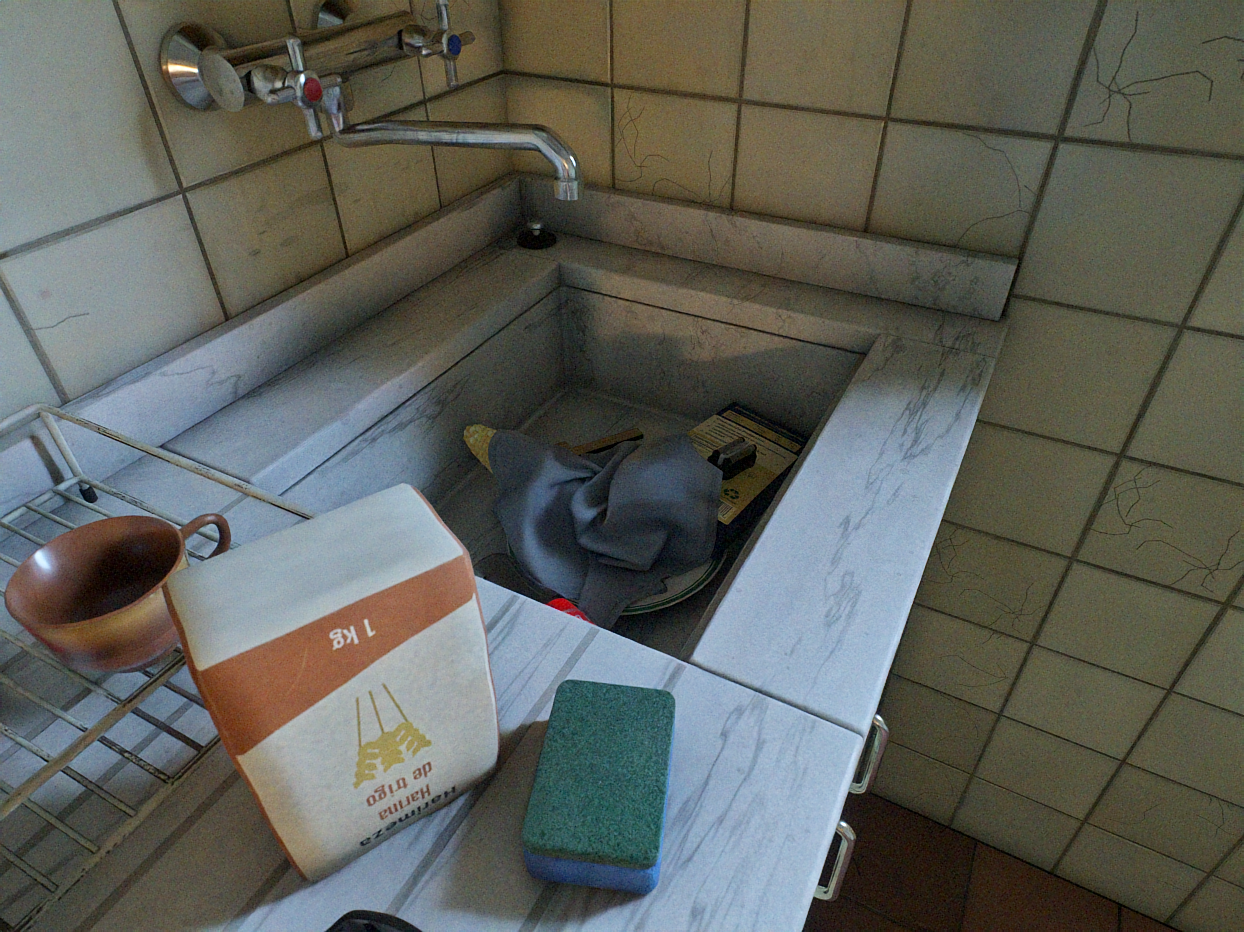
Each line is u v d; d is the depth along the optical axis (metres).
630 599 0.727
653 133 0.909
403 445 0.791
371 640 0.323
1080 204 0.751
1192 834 1.096
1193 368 0.782
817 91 0.803
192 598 0.311
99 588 0.480
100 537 0.470
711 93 0.854
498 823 0.416
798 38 0.786
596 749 0.412
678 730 0.457
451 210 0.916
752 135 0.858
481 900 0.387
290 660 0.304
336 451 0.712
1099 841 1.184
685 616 0.747
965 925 1.211
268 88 0.585
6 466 0.573
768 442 0.860
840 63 0.780
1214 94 0.666
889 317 0.834
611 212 0.965
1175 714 1.005
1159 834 1.123
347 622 0.311
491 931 0.376
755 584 0.544
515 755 0.446
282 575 0.320
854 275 0.866
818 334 0.845
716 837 0.409
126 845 0.411
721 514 0.742
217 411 0.713
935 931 1.205
